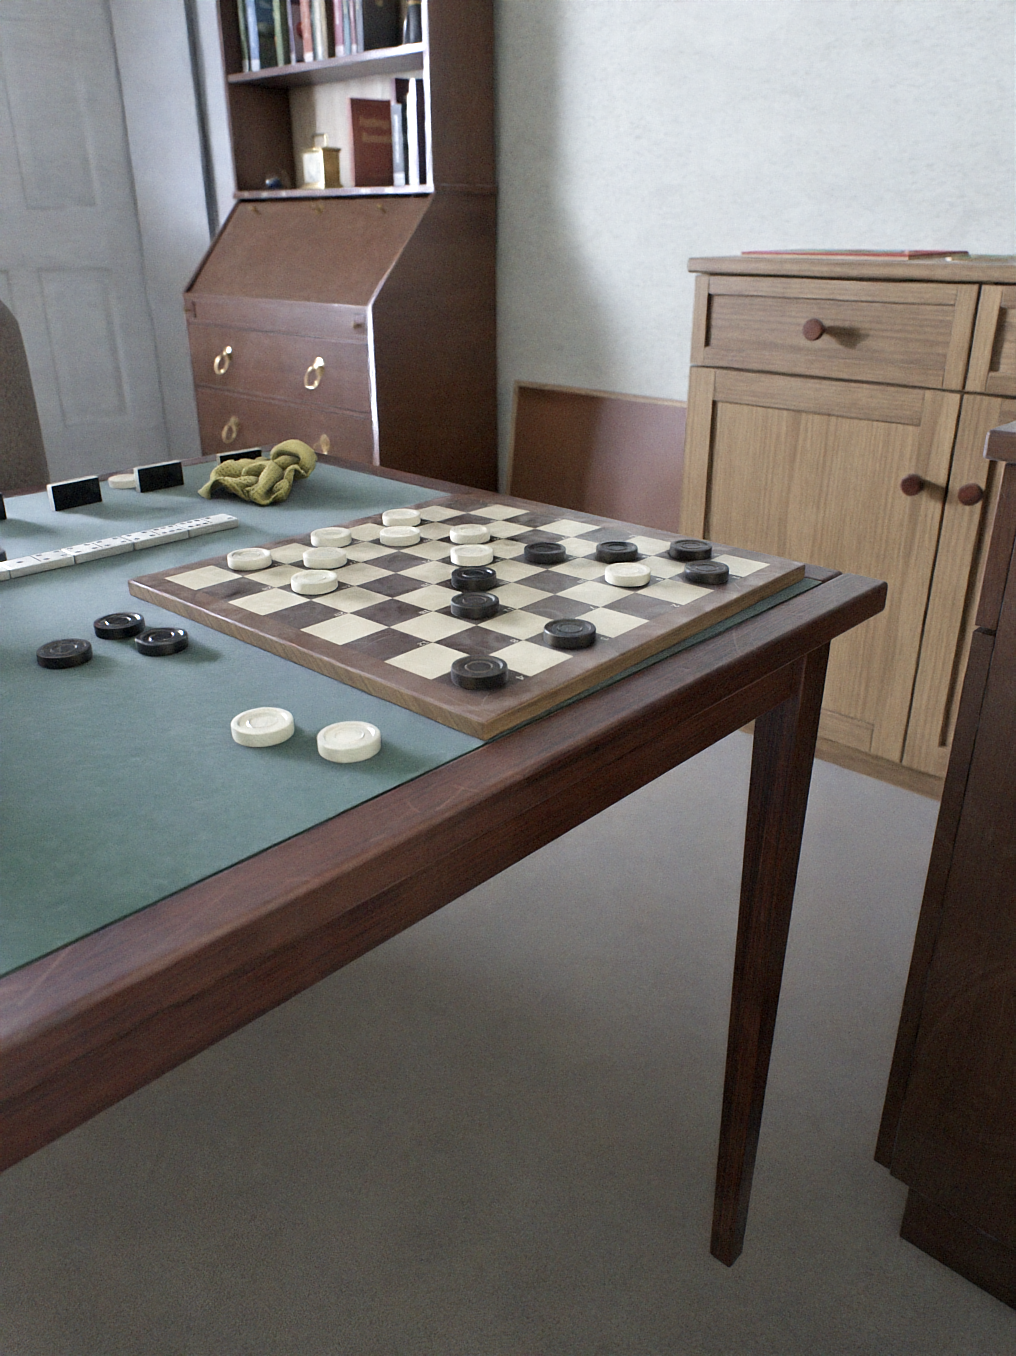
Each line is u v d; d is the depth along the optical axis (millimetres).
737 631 656
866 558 1730
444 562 754
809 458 1748
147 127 3800
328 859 424
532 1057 1268
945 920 899
